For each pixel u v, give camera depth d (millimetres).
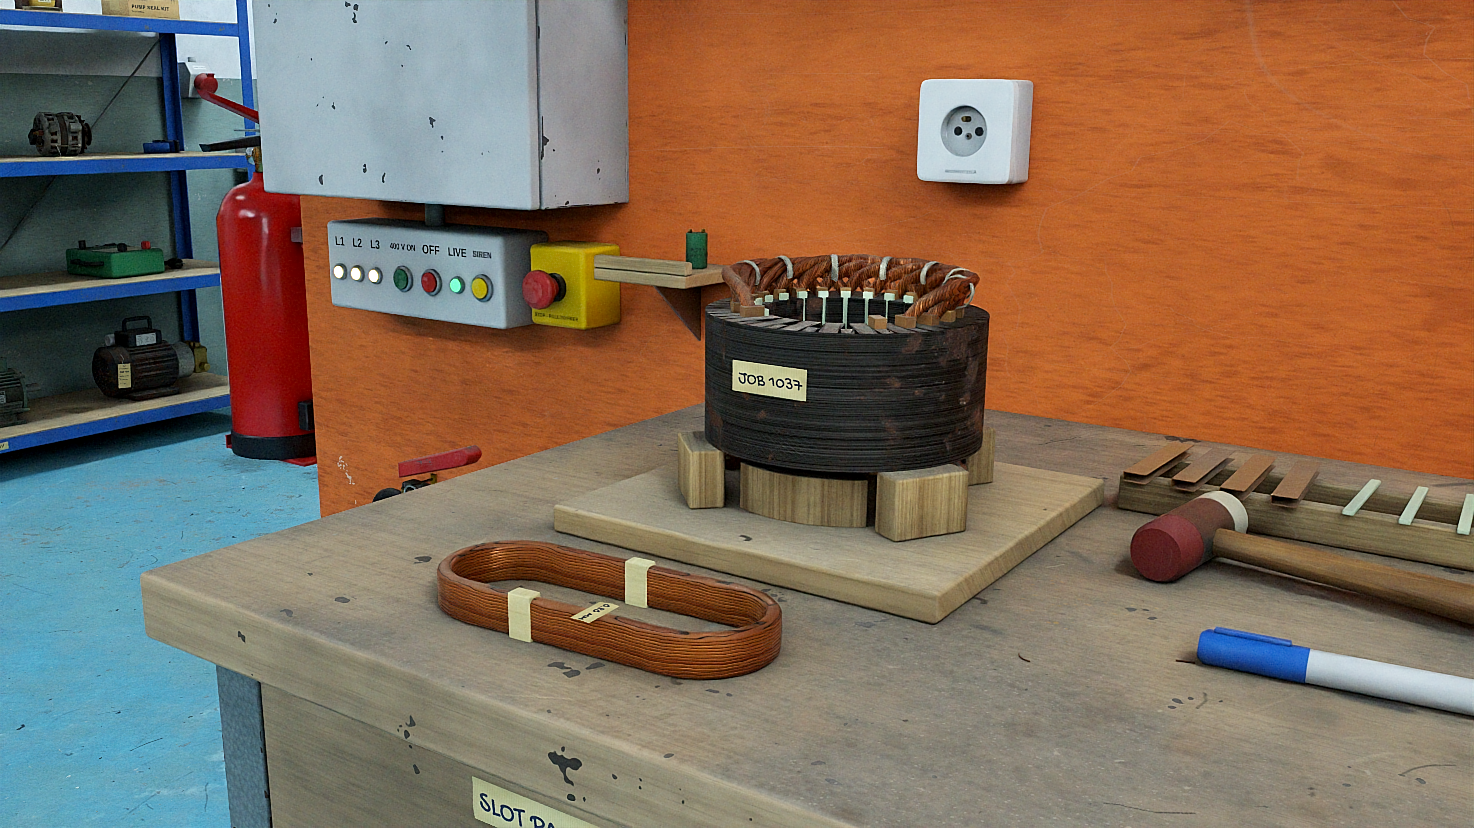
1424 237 938
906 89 1144
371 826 669
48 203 4337
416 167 1293
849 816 482
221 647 689
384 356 1596
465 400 1530
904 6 1131
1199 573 743
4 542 3354
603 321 1347
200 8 4697
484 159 1239
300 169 1392
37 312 4358
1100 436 1056
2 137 4181
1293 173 980
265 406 1815
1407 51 922
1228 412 1040
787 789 501
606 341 1392
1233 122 997
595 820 574
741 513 784
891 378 729
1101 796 498
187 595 699
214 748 2298
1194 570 748
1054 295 1104
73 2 4310
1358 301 971
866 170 1181
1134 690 591
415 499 864
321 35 1335
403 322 1565
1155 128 1031
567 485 901
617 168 1316
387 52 1286
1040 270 1106
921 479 732
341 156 1352
